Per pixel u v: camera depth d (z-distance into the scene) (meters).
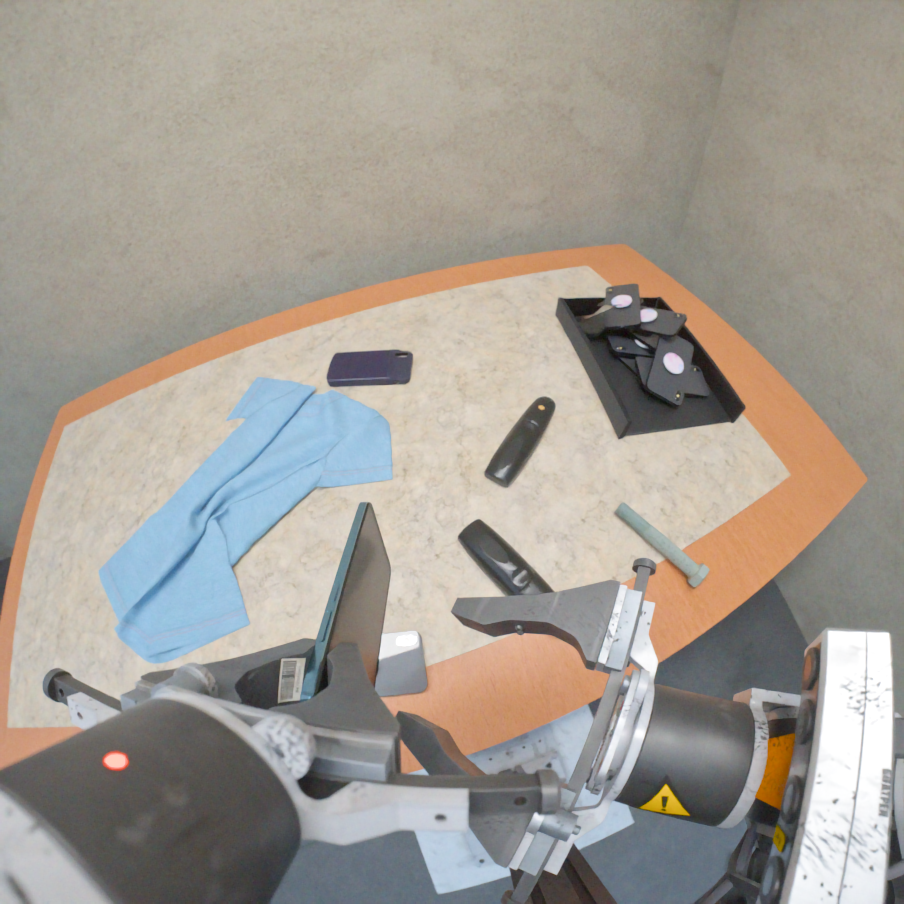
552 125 0.697
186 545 0.427
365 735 0.083
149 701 0.058
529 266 0.845
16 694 0.284
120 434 0.594
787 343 0.810
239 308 0.852
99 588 0.408
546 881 0.153
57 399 0.777
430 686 0.353
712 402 0.556
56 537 0.457
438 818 0.062
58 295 0.584
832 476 0.454
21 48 0.198
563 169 0.804
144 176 0.507
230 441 0.557
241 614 0.397
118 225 0.554
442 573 0.427
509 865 0.088
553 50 0.537
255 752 0.058
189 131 0.482
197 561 0.422
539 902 0.137
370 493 0.495
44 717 0.275
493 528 0.457
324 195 0.709
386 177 0.720
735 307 0.961
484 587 0.414
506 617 0.169
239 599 0.408
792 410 0.546
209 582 0.409
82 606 0.388
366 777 0.071
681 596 0.386
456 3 0.427
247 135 0.540
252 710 0.070
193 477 0.522
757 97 0.539
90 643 0.356
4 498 0.911
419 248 0.897
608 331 0.673
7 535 1.055
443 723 0.328
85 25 0.231
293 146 0.596
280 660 0.132
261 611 0.402
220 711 0.063
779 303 0.793
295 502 0.481
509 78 0.585
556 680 0.347
